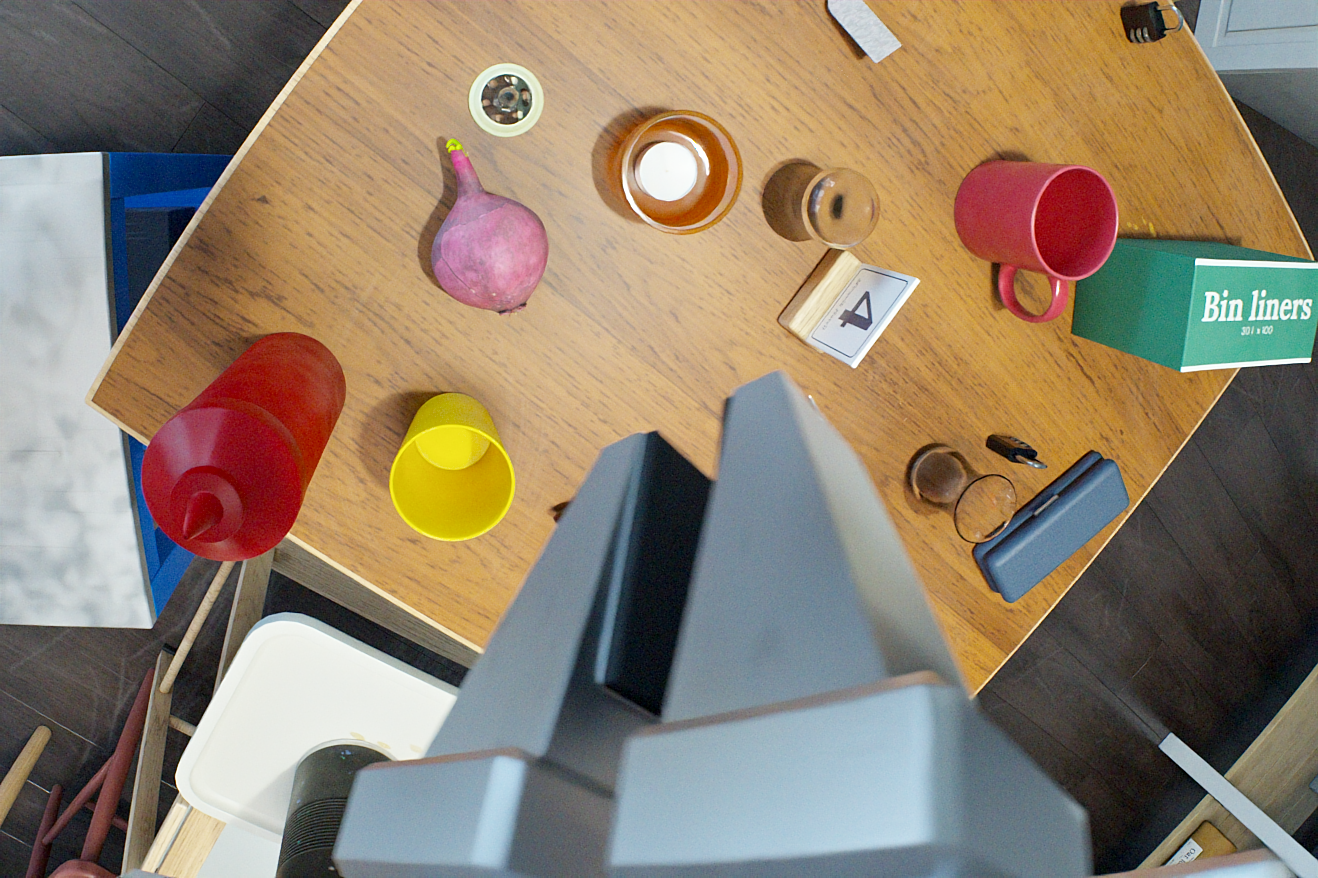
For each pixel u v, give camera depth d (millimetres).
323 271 511
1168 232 645
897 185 577
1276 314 541
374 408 549
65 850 1423
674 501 91
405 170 501
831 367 615
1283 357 557
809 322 570
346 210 501
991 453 676
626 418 592
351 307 523
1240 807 1783
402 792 69
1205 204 644
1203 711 2091
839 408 628
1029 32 557
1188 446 1710
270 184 484
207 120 1075
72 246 520
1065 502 672
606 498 89
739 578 66
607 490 90
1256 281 525
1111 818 2155
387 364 541
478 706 77
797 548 64
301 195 491
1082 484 674
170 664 1291
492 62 490
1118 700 1955
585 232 541
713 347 589
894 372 628
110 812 1076
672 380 590
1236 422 1728
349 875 69
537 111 501
